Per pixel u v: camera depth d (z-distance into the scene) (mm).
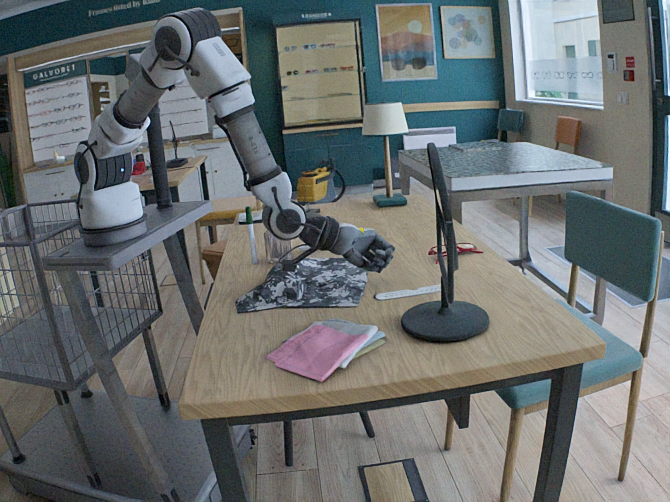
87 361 1331
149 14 5194
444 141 5898
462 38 5641
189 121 5549
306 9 5385
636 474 1376
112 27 5180
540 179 1995
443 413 1869
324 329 864
